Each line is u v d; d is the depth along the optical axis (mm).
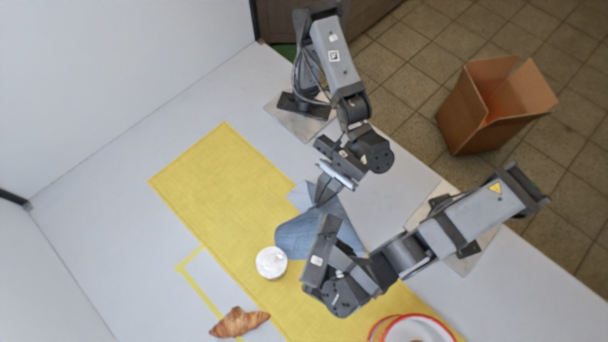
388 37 2334
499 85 1847
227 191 977
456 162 1899
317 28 660
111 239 913
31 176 920
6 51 683
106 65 868
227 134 1064
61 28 731
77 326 713
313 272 507
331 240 535
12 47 686
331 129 1077
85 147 992
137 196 970
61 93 828
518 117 1516
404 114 2044
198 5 958
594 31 2375
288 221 860
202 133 1067
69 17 728
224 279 869
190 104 1117
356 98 667
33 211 947
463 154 1914
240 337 809
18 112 781
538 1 2513
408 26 2384
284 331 814
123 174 1001
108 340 773
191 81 1141
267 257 794
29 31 690
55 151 924
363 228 932
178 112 1102
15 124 794
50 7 690
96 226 929
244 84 1156
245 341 805
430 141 1960
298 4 1918
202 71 1149
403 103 2081
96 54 829
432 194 965
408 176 1004
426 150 1932
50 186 982
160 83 1044
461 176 1860
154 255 895
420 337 791
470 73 1713
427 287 863
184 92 1139
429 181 997
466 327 822
